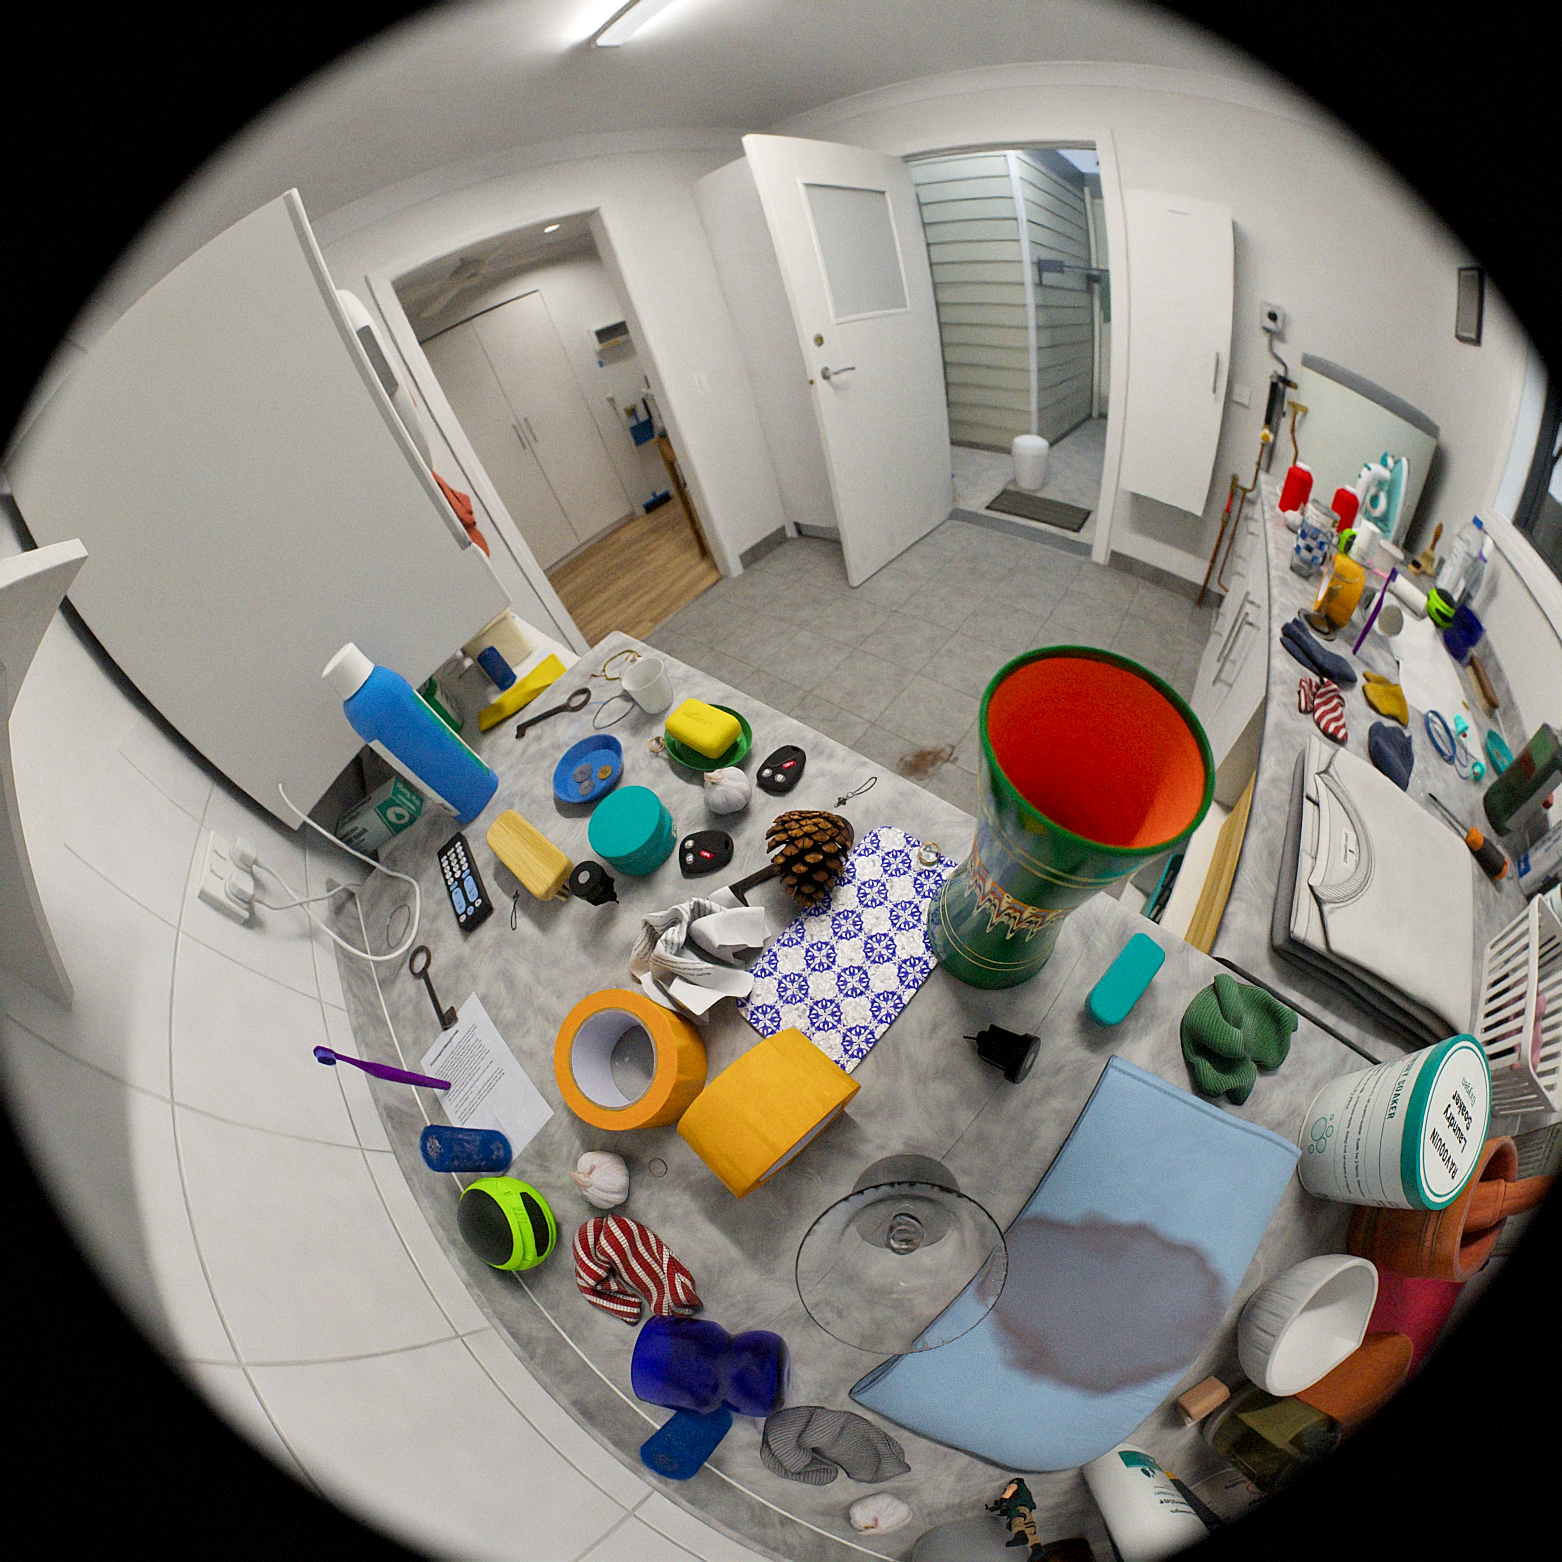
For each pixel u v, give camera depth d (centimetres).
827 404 150.3
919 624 196.5
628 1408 15.4
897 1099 31.4
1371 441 43.2
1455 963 14.0
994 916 26.8
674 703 61.9
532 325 202.8
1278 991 25.9
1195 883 62.9
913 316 147.6
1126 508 169.2
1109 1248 18.5
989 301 204.2
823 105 64.4
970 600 199.6
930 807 45.3
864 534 204.4
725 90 46.4
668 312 142.0
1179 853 81.1
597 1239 25.9
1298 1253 11.0
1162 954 29.3
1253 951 28.8
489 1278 21.9
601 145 63.9
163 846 20.8
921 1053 33.1
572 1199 29.6
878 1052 33.9
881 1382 15.5
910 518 222.0
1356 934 21.5
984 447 306.7
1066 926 35.7
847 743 167.9
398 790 66.1
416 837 60.2
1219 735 72.5
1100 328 265.7
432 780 51.4
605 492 322.4
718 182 94.3
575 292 205.2
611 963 42.8
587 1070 33.3
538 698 71.2
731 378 183.5
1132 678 18.9
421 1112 35.2
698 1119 24.2
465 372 193.2
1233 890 33.3
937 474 218.7
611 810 47.6
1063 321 224.8
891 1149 29.2
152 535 15.6
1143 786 20.3
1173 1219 18.2
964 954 32.6
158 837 20.4
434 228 56.8
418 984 45.3
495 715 77.1
